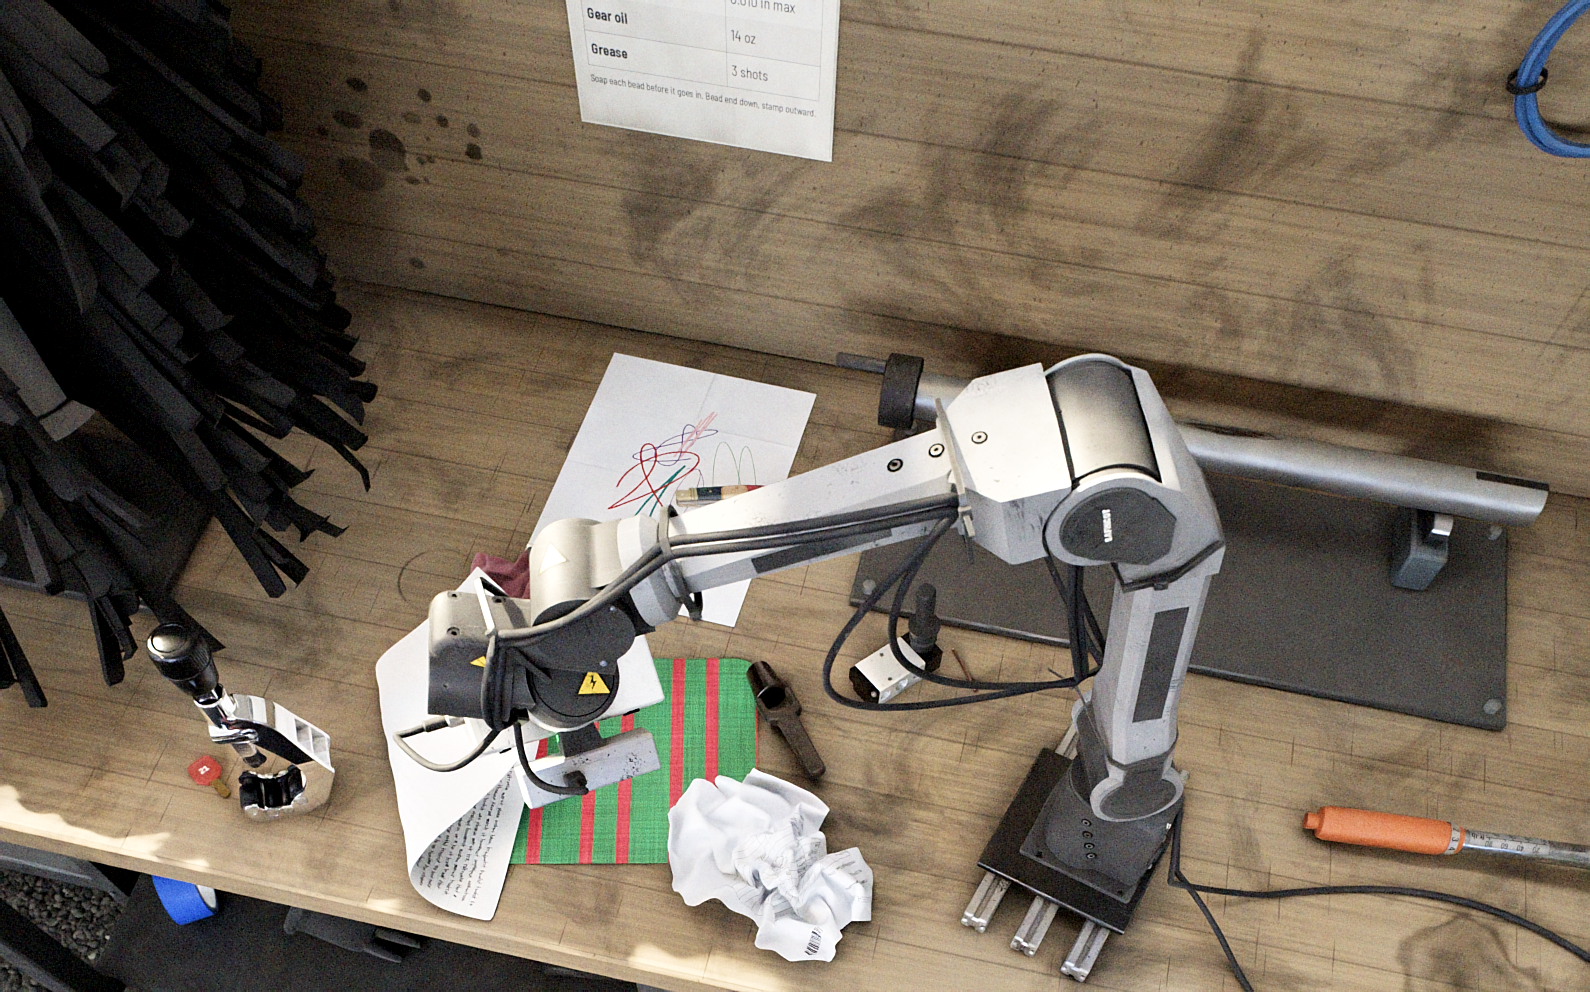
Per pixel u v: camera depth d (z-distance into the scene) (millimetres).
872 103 962
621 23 950
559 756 767
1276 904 968
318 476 1136
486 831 985
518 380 1185
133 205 842
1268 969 946
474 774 940
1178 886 933
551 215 1117
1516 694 1048
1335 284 1006
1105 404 571
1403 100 875
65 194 704
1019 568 1086
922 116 962
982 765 1017
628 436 1156
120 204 731
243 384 852
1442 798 1007
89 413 954
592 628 633
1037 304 1084
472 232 1152
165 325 753
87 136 658
